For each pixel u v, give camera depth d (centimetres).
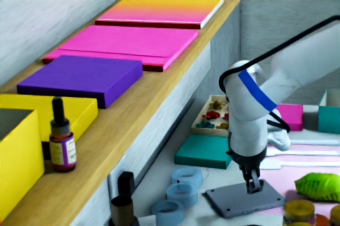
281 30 284.6
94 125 92.6
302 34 122.5
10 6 109.7
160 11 138.4
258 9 283.9
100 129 91.3
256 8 284.0
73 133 87.3
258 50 290.3
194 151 183.8
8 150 72.0
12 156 72.9
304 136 194.6
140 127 94.9
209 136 191.6
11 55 111.0
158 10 139.1
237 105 124.3
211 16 136.8
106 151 85.4
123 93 102.4
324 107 193.2
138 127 94.1
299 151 184.6
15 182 73.8
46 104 93.4
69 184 78.3
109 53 116.3
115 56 114.8
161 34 124.0
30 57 117.1
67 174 80.5
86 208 129.8
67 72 104.4
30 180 77.3
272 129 140.7
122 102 99.3
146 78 107.6
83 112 90.5
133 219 124.0
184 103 191.0
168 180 175.4
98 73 103.4
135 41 121.0
